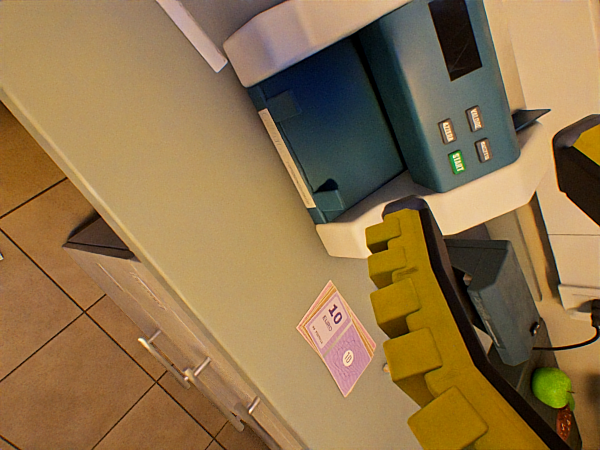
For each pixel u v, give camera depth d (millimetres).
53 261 1038
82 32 298
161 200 338
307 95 394
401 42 313
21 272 992
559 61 489
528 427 65
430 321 84
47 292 1029
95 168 303
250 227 399
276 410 424
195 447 1304
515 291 569
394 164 455
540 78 515
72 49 294
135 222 323
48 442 1027
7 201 974
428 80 325
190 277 355
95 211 1107
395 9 307
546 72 506
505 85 436
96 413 1104
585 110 506
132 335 1172
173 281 344
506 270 547
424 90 328
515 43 506
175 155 347
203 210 364
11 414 976
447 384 74
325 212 427
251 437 1453
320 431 463
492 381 72
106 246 661
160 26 339
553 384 744
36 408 1010
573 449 991
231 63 376
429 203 378
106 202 309
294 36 338
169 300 508
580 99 502
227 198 382
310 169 410
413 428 73
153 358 1213
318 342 459
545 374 764
